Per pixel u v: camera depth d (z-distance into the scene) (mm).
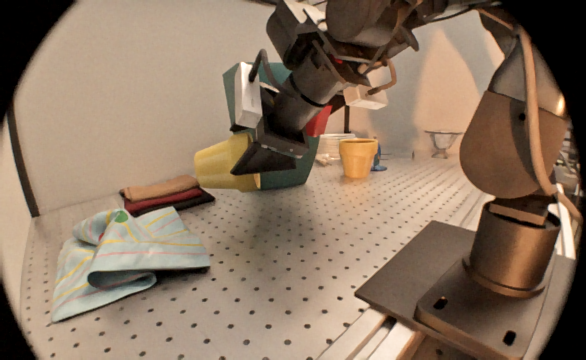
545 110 139
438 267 228
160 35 626
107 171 625
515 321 148
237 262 334
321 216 460
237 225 440
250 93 299
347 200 531
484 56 788
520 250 162
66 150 548
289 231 410
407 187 595
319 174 740
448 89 912
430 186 595
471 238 272
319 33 250
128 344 212
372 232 395
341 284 284
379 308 191
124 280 281
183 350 208
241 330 229
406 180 648
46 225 470
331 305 254
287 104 315
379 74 1089
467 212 353
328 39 247
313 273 305
